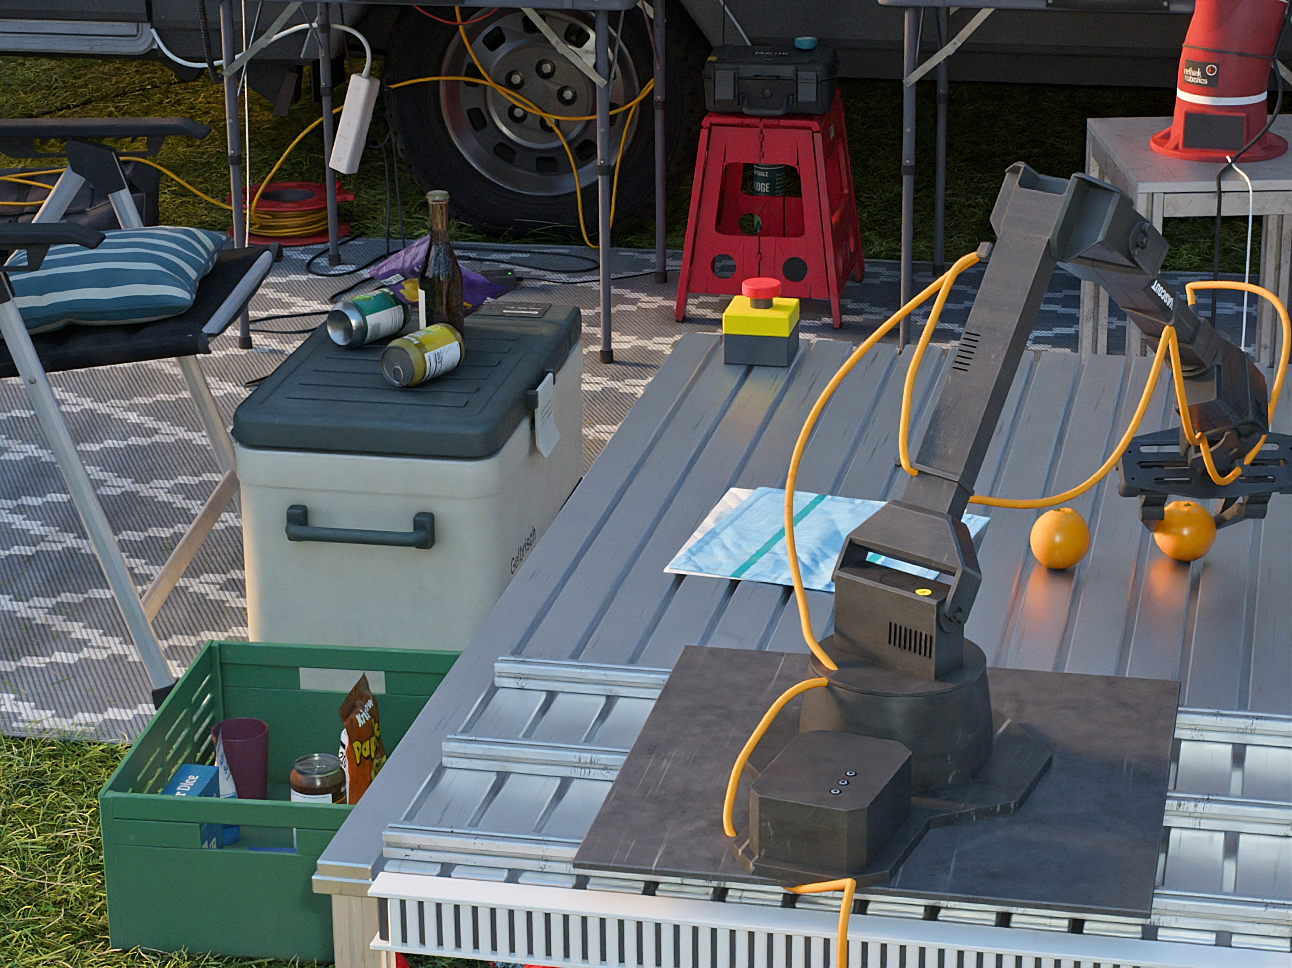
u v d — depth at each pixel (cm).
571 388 439.4
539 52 632.4
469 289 427.0
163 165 711.7
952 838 208.1
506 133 639.3
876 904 204.9
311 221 647.6
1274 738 227.5
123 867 351.0
